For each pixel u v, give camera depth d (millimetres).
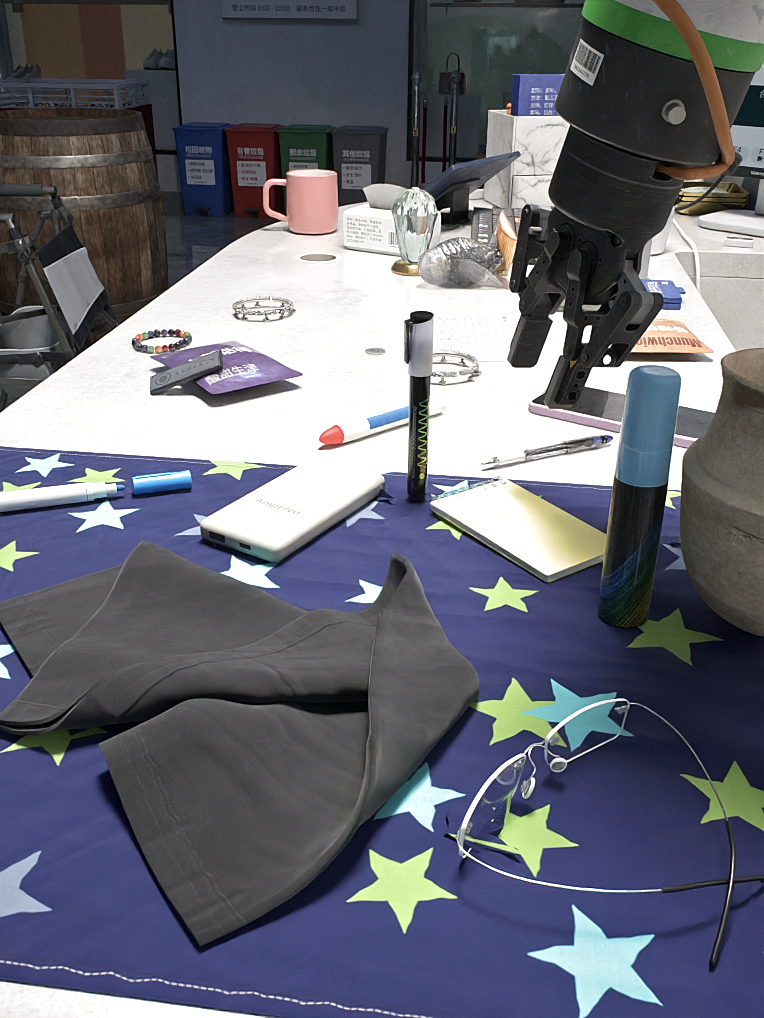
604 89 530
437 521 700
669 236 1660
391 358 1043
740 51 509
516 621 584
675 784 459
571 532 671
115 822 434
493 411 903
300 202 1613
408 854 419
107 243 3485
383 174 6784
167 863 408
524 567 637
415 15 6864
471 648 558
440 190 1674
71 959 371
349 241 1528
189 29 6699
